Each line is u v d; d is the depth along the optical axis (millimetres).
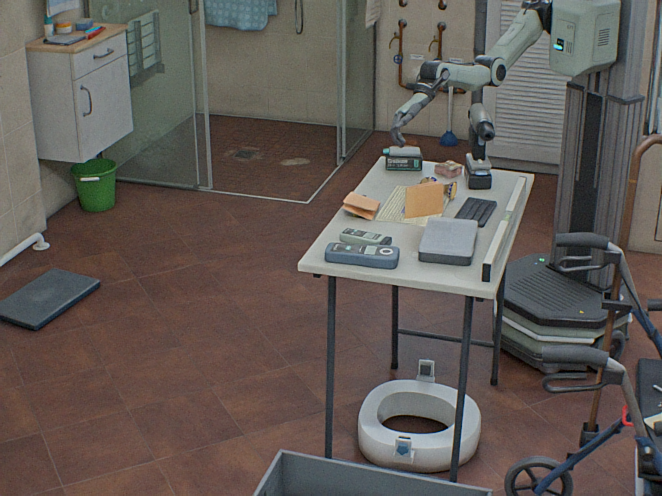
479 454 2934
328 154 5332
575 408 3145
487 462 2897
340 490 2599
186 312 3738
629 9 2925
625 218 2251
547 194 4813
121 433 3027
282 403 3188
